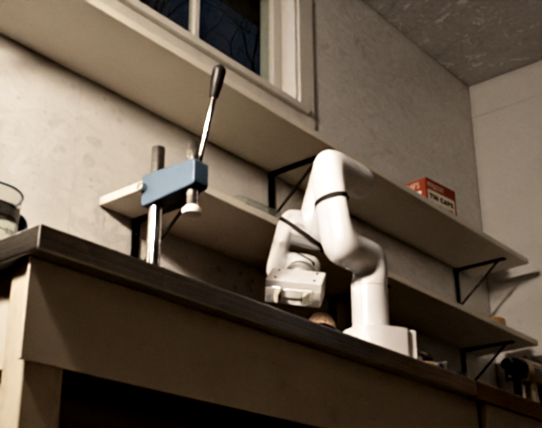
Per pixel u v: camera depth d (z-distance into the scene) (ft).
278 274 6.753
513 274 12.369
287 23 10.443
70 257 3.999
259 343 4.989
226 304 4.717
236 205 7.399
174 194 6.072
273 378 5.007
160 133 8.159
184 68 7.469
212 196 7.207
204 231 7.870
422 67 12.682
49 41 7.109
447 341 11.121
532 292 12.117
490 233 12.778
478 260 11.597
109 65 7.424
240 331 4.892
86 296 4.134
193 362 4.558
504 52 12.901
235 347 4.829
